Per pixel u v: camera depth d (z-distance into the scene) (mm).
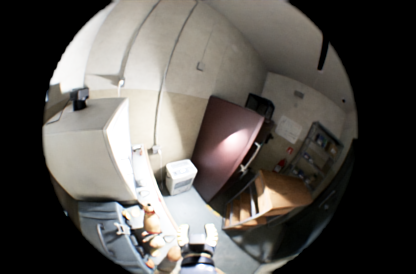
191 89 873
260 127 605
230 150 839
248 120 682
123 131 370
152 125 827
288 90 1278
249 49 944
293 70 840
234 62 959
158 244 146
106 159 161
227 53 830
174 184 1006
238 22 492
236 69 1044
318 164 693
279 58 829
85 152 105
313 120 871
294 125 1278
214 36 621
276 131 1649
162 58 554
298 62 551
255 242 459
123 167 265
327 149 453
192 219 895
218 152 962
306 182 730
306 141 1037
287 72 1052
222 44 725
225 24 544
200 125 1208
